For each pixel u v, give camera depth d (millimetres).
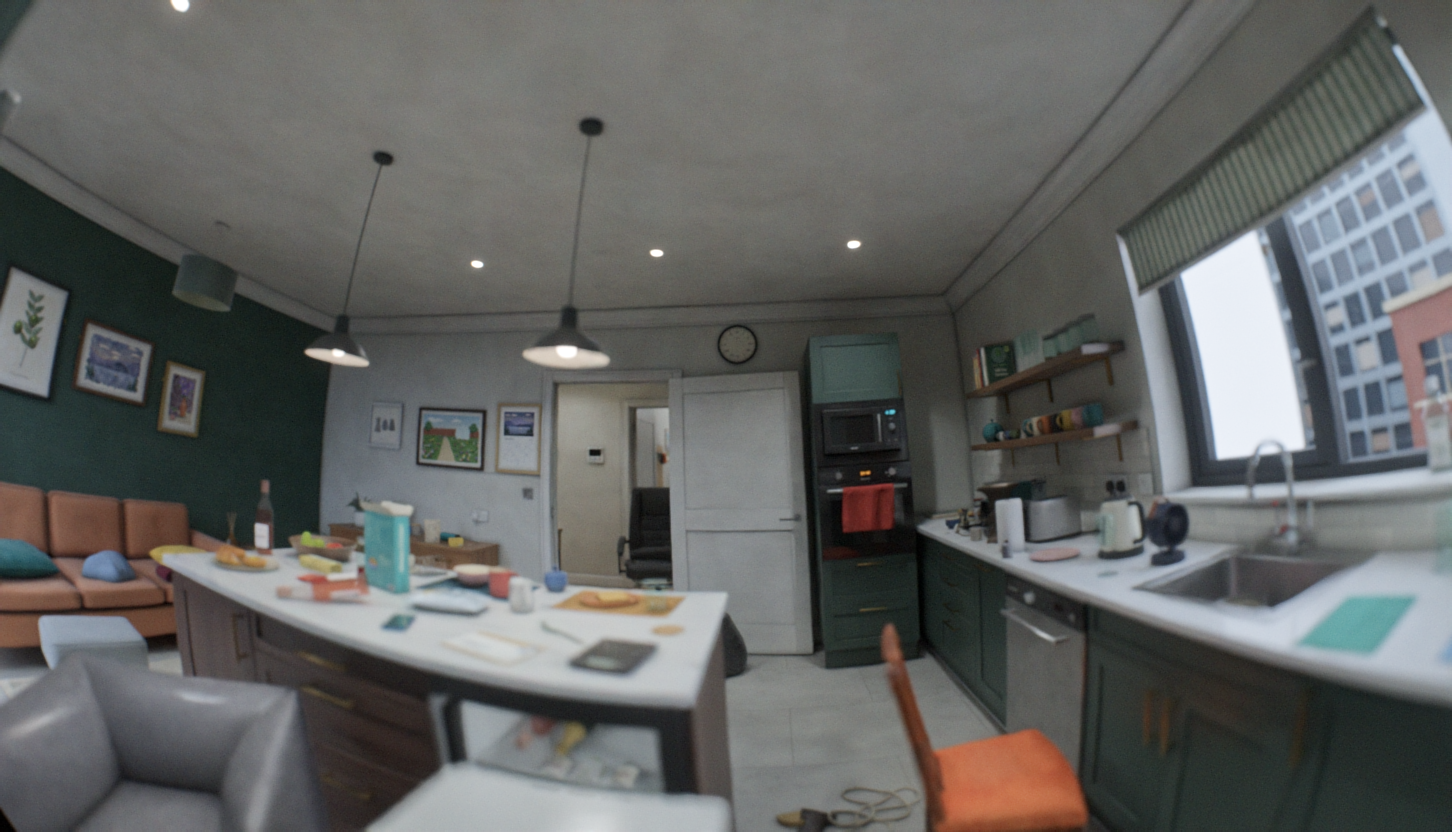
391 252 2670
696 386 3709
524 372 3862
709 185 2278
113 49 755
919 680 2378
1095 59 1486
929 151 2073
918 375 3862
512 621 1186
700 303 3899
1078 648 1182
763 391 3632
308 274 2865
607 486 5229
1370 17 616
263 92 1256
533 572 3339
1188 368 1647
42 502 773
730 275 3364
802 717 2072
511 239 2655
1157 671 838
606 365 3889
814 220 2661
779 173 2211
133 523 1376
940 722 1855
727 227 2692
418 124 1638
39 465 866
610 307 3897
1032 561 1651
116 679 329
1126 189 1808
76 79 740
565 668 908
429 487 3522
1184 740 669
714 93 1690
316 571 1232
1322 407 982
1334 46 766
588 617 1310
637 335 3969
